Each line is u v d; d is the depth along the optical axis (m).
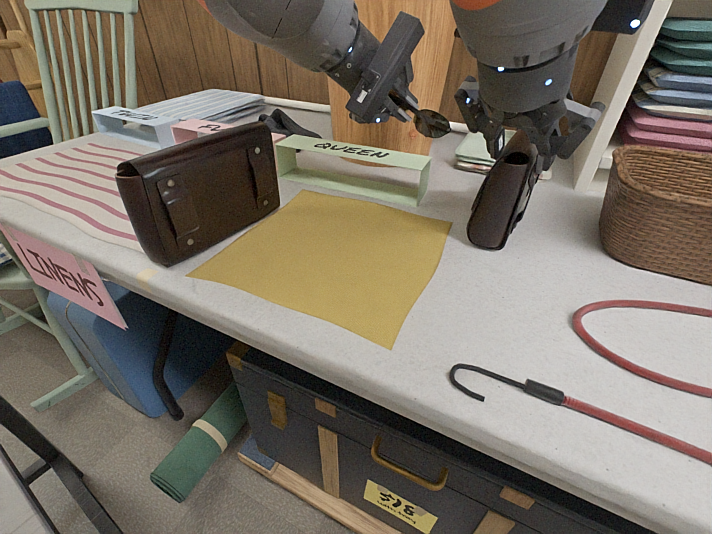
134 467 0.934
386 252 0.456
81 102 1.108
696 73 0.487
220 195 0.436
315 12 0.344
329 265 0.433
